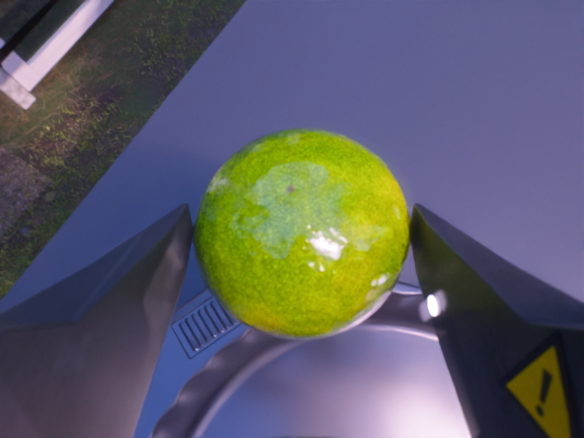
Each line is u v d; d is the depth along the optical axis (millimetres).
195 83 322
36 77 1281
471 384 95
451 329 102
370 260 106
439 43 319
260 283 105
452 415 239
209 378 228
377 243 107
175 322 223
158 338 107
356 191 107
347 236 104
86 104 1302
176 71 1317
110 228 291
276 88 317
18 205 1208
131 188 300
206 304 225
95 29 1387
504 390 82
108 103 1298
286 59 324
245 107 313
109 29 1383
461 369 99
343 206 105
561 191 279
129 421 96
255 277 105
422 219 115
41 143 1271
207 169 300
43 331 66
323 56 322
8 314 76
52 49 1278
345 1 337
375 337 254
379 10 332
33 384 65
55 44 1277
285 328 111
